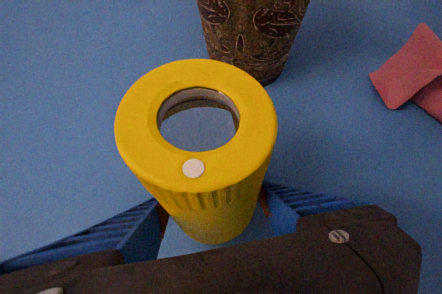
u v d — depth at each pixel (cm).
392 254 6.4
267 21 17.9
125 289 5.3
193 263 6.2
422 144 26.3
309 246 6.7
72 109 20.5
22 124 19.3
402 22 36.2
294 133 23.8
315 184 21.9
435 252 21.3
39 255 8.3
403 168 24.4
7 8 23.4
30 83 20.8
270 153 9.5
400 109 27.9
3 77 20.7
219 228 13.7
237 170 8.7
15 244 16.1
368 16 34.9
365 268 5.7
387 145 25.3
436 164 25.5
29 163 18.2
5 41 22.0
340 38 31.2
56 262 7.5
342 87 27.6
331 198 12.1
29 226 16.6
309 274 5.6
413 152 25.6
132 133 8.5
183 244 17.8
